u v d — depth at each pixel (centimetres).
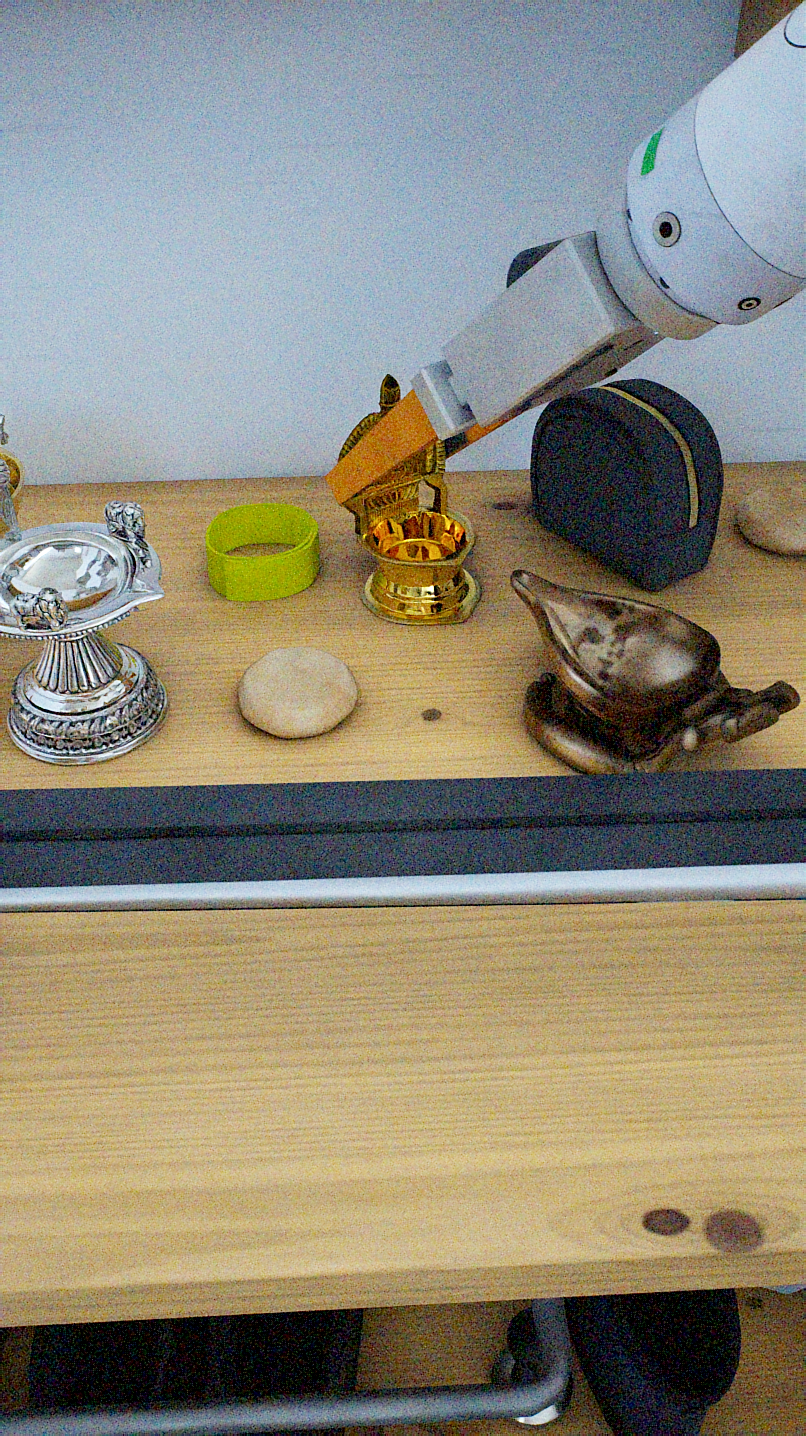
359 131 64.5
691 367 74.0
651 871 37.0
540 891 37.5
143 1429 41.9
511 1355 83.6
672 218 43.5
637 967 47.7
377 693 60.6
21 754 57.4
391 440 58.1
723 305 45.2
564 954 48.2
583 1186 40.9
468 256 69.0
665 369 74.0
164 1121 42.8
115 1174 41.3
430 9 61.0
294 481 76.5
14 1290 38.6
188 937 49.0
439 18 61.3
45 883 36.2
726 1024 45.7
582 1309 87.8
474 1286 39.8
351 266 69.1
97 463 76.1
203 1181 41.1
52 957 48.3
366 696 60.5
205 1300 39.6
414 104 63.8
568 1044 45.1
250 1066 44.5
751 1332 92.1
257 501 74.7
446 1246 39.3
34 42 61.1
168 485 76.3
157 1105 43.3
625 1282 40.2
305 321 71.0
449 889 37.2
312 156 65.2
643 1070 44.2
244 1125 42.7
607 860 37.1
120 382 72.8
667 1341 88.6
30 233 67.0
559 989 47.0
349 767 56.6
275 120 64.0
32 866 36.7
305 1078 44.1
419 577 64.3
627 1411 82.8
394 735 58.2
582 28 61.9
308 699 57.6
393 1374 90.0
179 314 70.3
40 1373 75.4
